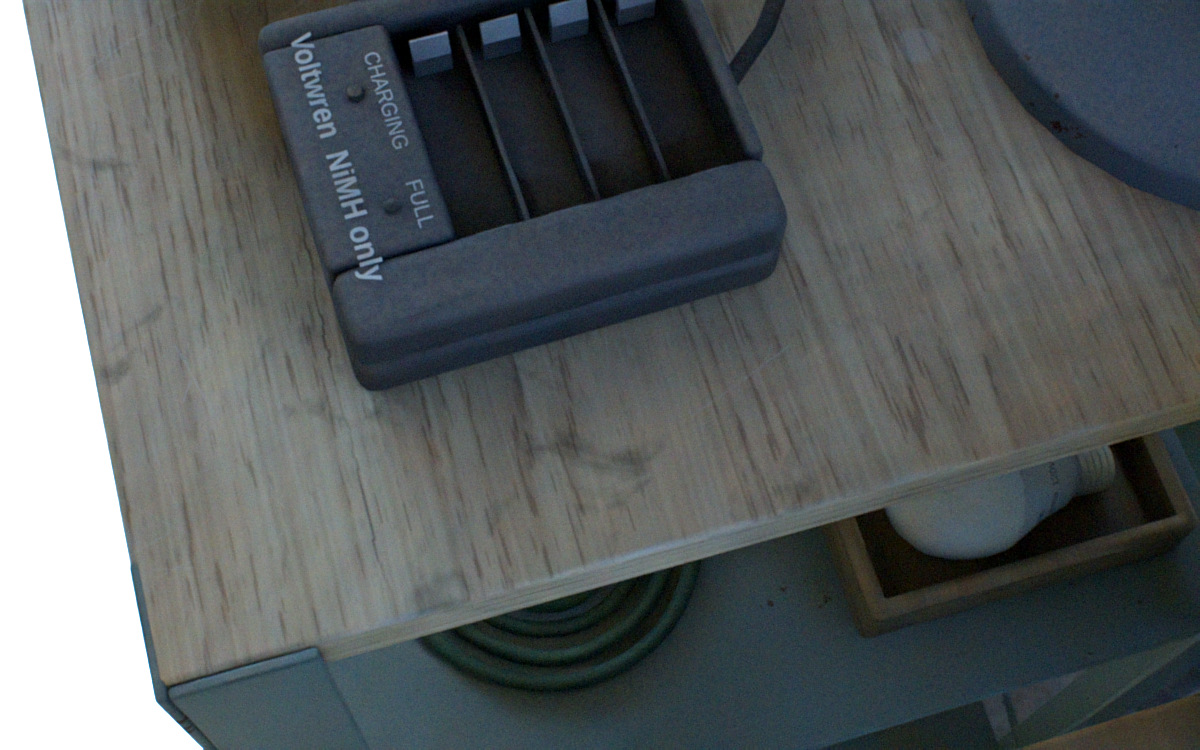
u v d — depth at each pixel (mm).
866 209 407
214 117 410
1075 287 401
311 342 387
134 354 384
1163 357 395
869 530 745
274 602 362
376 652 722
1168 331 398
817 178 410
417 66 389
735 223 366
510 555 369
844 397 387
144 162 404
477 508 373
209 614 361
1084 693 975
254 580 364
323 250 359
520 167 387
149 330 387
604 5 406
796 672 726
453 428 380
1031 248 405
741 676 724
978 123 419
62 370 1326
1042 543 746
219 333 387
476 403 383
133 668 1234
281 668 357
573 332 382
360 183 366
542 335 378
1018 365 392
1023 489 700
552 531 371
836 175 411
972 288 400
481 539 370
